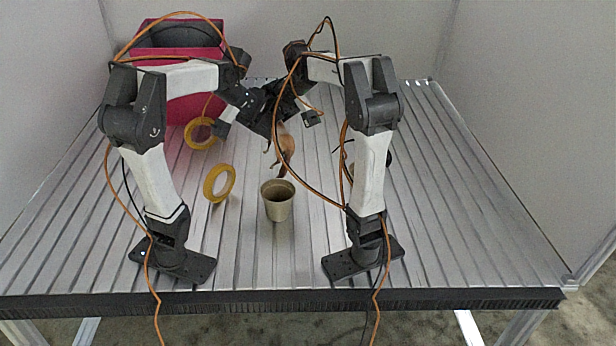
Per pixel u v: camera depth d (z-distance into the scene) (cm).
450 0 149.0
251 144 127.1
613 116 80.2
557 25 96.1
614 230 77.6
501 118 119.3
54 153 114.9
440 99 155.6
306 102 100.3
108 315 83.5
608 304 166.5
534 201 104.1
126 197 105.7
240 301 82.5
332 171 119.3
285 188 101.5
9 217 96.2
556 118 96.1
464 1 143.5
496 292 86.5
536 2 103.8
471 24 138.1
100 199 104.8
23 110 101.3
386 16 151.7
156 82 61.9
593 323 159.3
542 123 101.0
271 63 161.9
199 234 96.2
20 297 81.9
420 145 129.8
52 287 84.9
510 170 114.7
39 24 108.3
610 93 80.9
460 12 146.5
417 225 101.1
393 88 70.6
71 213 100.6
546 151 99.5
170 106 129.3
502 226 101.9
